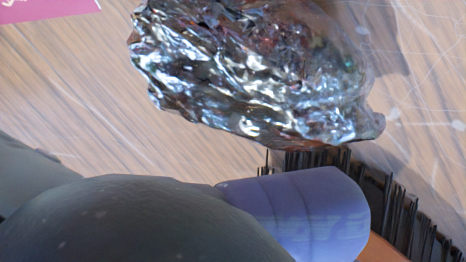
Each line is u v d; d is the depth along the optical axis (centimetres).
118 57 24.9
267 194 9.7
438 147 23.5
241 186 9.7
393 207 24.7
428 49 20.9
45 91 27.5
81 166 30.3
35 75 27.0
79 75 26.2
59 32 25.0
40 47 25.8
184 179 28.7
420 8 20.0
